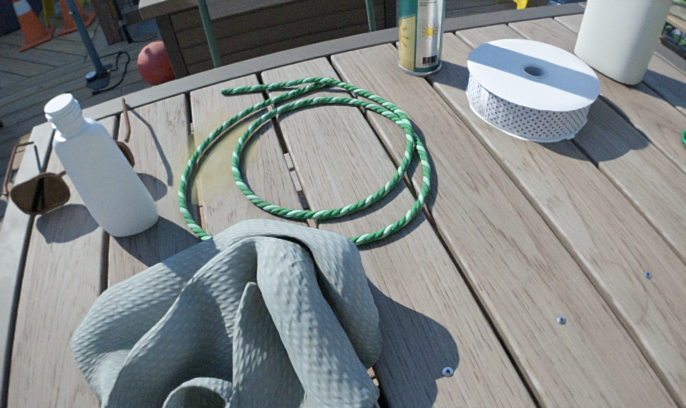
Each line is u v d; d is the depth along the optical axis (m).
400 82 0.474
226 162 0.399
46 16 2.628
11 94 2.052
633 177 0.362
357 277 0.250
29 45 2.463
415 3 0.416
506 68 0.419
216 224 0.349
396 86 0.469
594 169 0.371
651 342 0.257
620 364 0.250
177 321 0.237
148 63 1.739
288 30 1.250
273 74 0.501
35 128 0.469
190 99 0.500
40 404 0.245
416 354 0.268
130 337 0.270
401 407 0.245
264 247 0.249
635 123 0.416
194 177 0.402
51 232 0.352
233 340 0.238
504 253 0.316
